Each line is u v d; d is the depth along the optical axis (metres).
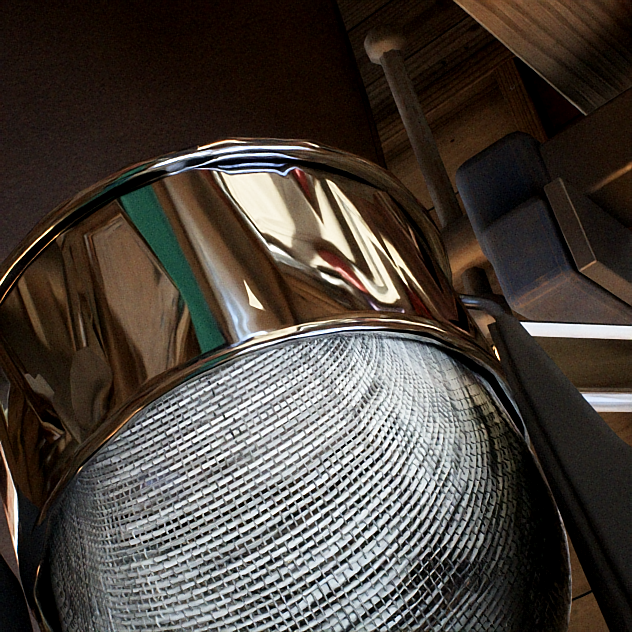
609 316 0.544
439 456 0.141
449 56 1.991
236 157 0.168
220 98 0.994
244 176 0.167
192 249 0.157
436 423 0.144
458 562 0.137
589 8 0.564
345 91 1.000
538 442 0.130
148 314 0.152
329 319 0.148
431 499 0.137
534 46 0.576
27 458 0.156
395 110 2.057
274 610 0.132
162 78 1.002
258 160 0.170
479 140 2.008
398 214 0.176
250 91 0.997
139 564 0.139
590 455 0.125
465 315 0.165
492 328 0.149
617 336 0.212
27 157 0.970
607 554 0.114
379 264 0.160
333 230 0.162
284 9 1.034
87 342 0.154
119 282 0.157
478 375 0.162
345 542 0.134
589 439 0.126
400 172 2.077
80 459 0.146
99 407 0.148
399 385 0.146
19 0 1.039
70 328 0.157
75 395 0.151
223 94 0.996
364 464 0.137
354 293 0.152
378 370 0.147
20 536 0.158
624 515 0.117
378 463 0.137
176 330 0.149
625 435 1.754
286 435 0.139
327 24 1.030
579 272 0.511
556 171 0.555
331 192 0.169
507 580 0.140
